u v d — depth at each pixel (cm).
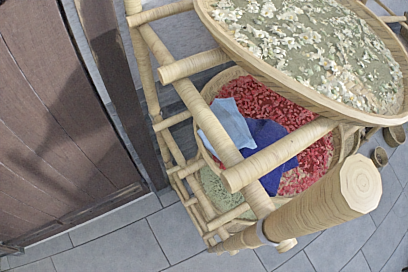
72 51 45.4
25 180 69.4
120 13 44.1
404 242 120.1
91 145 77.5
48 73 45.6
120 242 131.1
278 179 58.2
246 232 31.7
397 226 129.1
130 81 60.0
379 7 93.9
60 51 43.2
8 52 33.5
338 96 26.8
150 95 65.9
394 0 94.0
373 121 21.6
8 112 44.8
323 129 26.1
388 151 165.1
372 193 9.7
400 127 165.8
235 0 38.4
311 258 125.9
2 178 59.7
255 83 78.1
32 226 100.0
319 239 132.1
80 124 66.3
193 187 64.1
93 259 123.6
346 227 134.6
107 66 51.6
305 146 25.7
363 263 118.6
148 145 91.9
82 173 88.2
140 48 50.3
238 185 23.0
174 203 145.8
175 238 134.4
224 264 126.6
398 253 116.2
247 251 130.6
